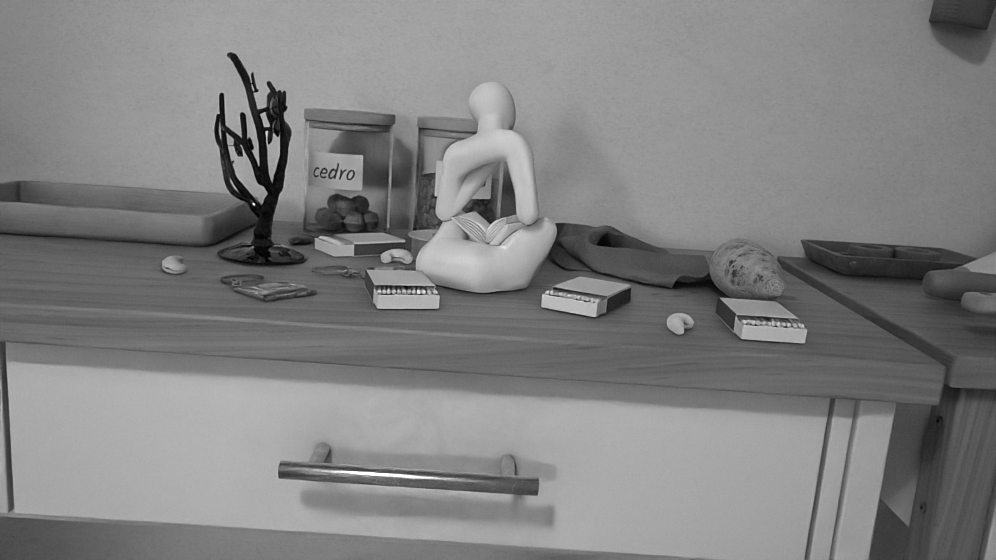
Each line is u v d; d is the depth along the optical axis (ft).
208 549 3.495
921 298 2.541
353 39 3.066
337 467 1.808
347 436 1.935
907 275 2.832
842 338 1.988
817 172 3.158
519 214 2.166
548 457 1.943
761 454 1.939
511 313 2.002
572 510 1.971
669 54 3.071
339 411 1.922
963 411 1.987
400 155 3.152
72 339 1.808
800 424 1.923
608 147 3.142
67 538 3.488
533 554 3.493
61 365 1.902
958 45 3.060
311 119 2.756
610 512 1.971
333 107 3.117
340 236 2.626
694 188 3.173
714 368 1.814
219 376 1.906
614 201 3.184
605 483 1.956
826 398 1.910
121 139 3.145
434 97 3.107
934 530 2.057
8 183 2.936
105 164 3.165
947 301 2.523
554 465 1.947
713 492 1.959
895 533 3.465
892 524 3.456
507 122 2.265
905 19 3.042
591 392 1.910
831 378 1.818
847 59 3.072
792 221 3.197
